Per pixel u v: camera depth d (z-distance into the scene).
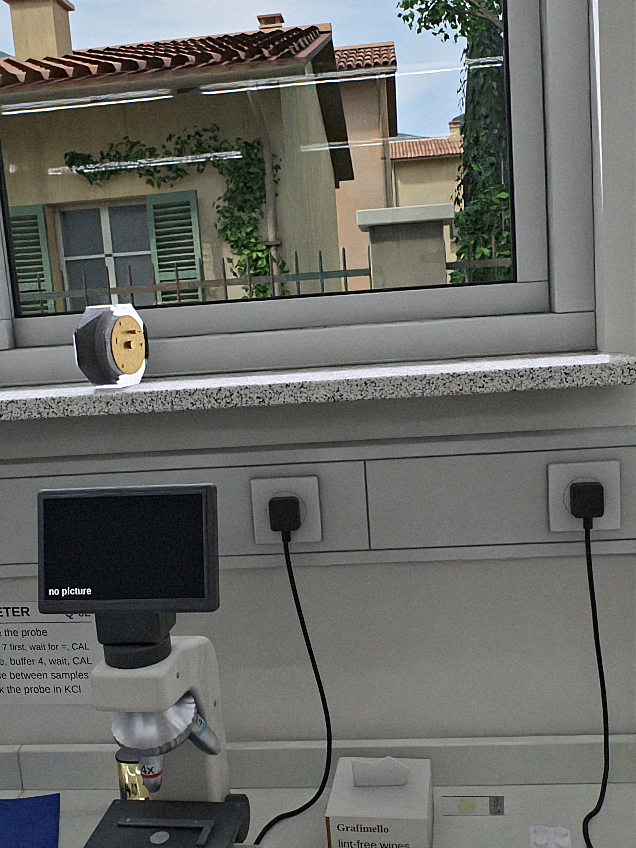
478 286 1.099
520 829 0.998
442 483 1.022
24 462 1.075
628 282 1.007
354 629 1.110
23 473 1.069
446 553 1.036
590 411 1.036
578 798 1.049
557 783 1.080
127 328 1.025
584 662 1.089
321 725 1.137
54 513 0.751
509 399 1.043
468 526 1.028
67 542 0.747
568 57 1.014
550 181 1.050
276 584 1.110
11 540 1.086
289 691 1.133
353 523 1.040
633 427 1.015
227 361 1.113
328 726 1.074
